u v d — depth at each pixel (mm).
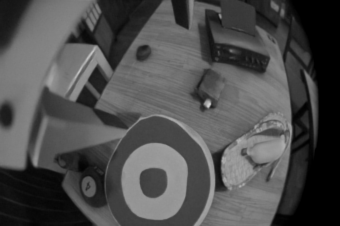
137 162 174
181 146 164
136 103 293
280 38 811
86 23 937
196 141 161
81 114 62
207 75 234
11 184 317
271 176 121
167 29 361
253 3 1034
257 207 118
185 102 260
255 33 203
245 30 209
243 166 150
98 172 233
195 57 294
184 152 160
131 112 288
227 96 235
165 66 308
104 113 88
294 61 579
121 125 94
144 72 320
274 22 849
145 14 1678
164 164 162
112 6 1389
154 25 386
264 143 126
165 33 356
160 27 374
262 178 140
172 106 266
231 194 162
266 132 160
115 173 179
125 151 185
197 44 308
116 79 338
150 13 1656
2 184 224
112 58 1469
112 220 207
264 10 907
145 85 304
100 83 1369
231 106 224
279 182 104
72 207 740
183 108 257
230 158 162
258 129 155
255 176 152
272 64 207
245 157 155
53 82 393
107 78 477
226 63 259
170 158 163
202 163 149
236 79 240
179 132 171
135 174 170
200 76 271
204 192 135
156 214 143
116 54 1476
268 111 182
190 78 277
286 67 356
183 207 136
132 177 170
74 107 62
